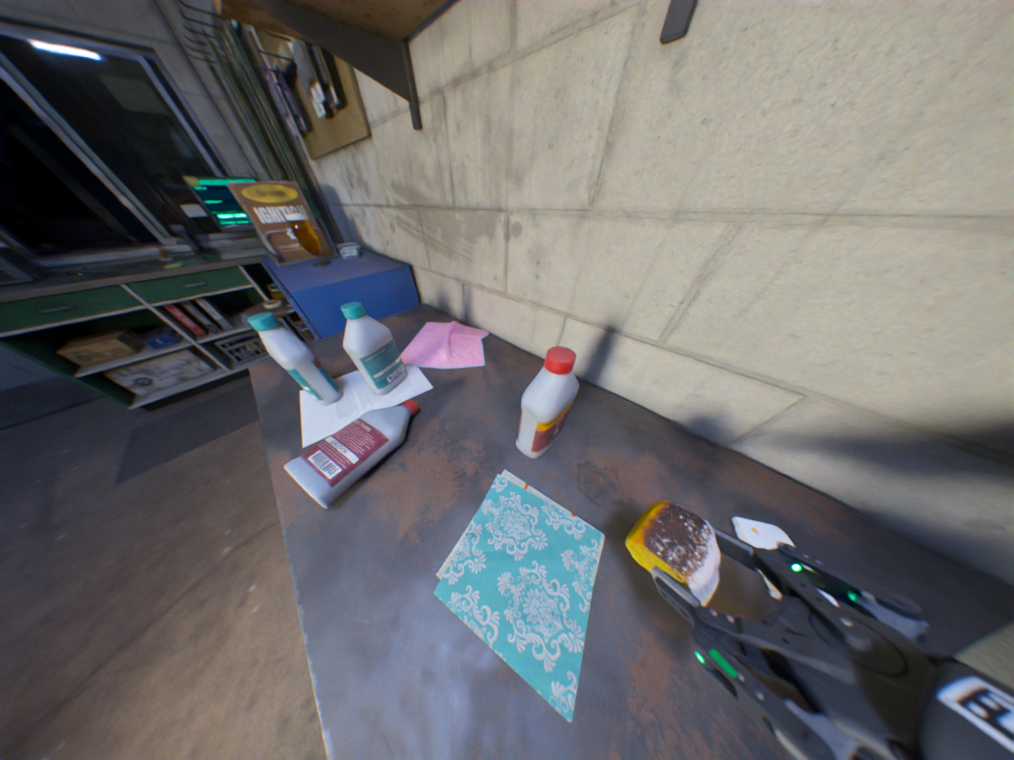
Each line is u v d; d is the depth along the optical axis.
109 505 1.138
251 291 2.053
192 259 1.587
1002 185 0.172
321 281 0.760
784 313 0.282
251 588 0.880
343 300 0.793
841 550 0.289
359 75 0.583
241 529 1.039
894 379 0.250
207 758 0.614
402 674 0.224
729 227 0.279
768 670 0.146
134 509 1.119
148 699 0.689
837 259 0.237
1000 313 0.195
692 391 0.405
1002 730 0.090
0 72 1.118
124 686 0.709
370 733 0.200
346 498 0.356
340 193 1.050
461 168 0.510
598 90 0.296
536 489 0.358
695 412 0.420
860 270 0.231
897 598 0.143
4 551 0.997
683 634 0.239
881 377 0.255
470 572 0.280
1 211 2.641
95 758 0.618
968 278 0.197
